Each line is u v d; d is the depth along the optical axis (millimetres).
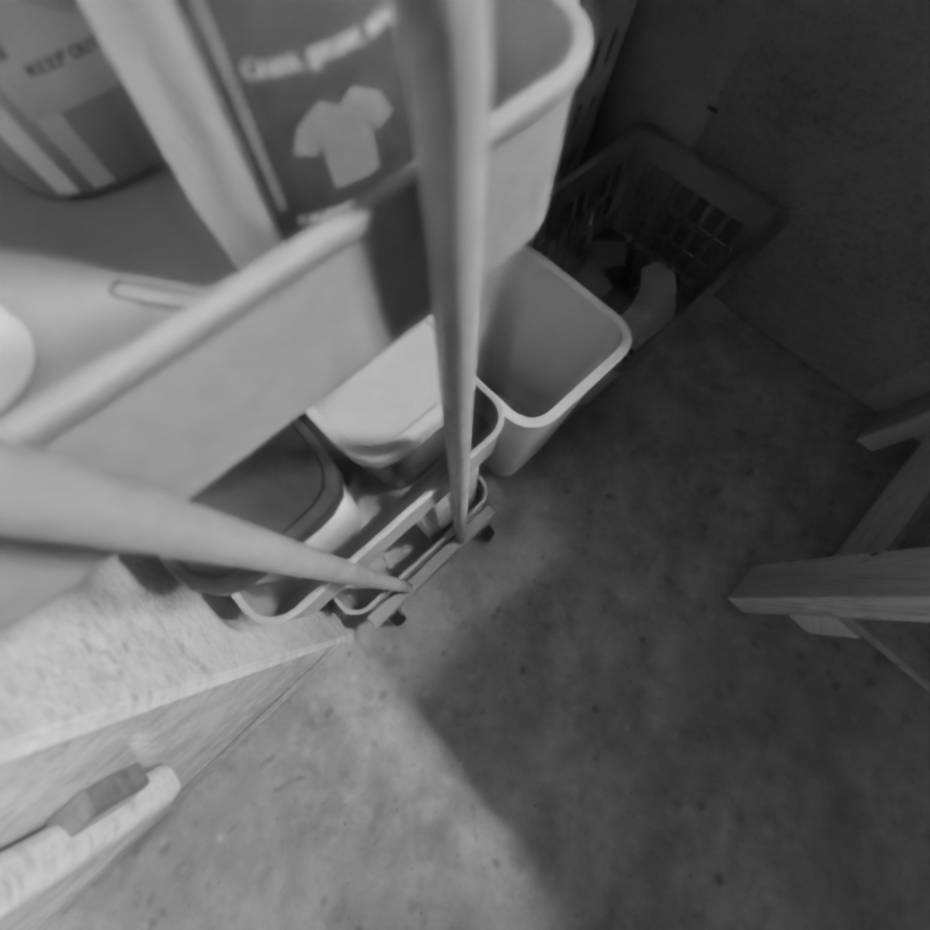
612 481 854
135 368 92
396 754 693
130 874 640
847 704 732
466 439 261
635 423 897
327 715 709
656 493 848
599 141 967
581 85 723
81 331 164
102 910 626
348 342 143
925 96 595
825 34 624
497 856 653
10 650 212
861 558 581
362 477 443
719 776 693
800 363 954
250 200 134
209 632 365
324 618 670
